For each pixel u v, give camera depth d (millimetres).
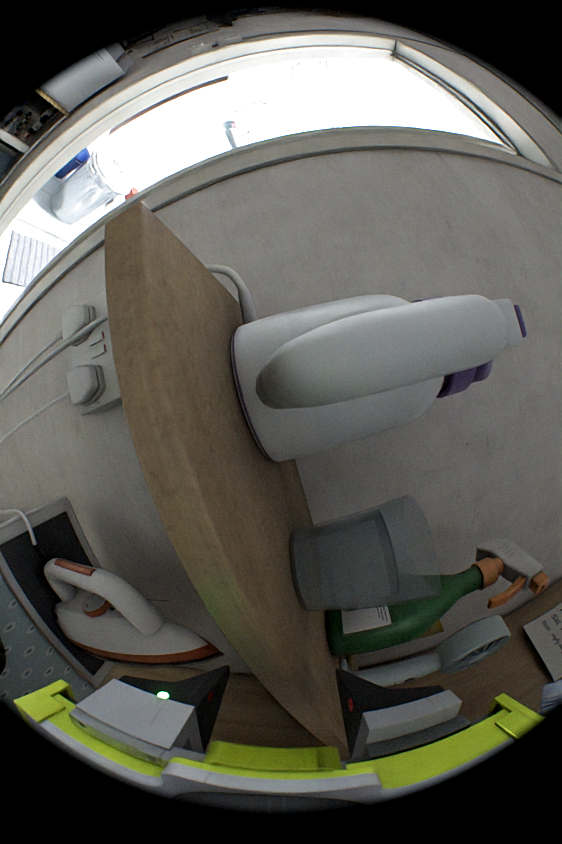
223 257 254
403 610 159
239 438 111
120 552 318
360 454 257
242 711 220
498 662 157
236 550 75
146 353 63
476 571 168
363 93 842
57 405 308
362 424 129
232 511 82
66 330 227
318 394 70
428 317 57
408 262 229
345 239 236
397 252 229
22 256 709
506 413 229
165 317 70
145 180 1469
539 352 212
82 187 813
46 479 331
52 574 178
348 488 262
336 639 157
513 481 233
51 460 322
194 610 311
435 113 588
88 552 294
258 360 121
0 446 358
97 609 181
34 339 308
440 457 245
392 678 148
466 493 244
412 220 221
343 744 83
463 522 247
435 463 247
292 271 247
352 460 258
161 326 67
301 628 109
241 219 247
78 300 286
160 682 57
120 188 984
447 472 246
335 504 265
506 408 228
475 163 185
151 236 66
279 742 148
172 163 1396
